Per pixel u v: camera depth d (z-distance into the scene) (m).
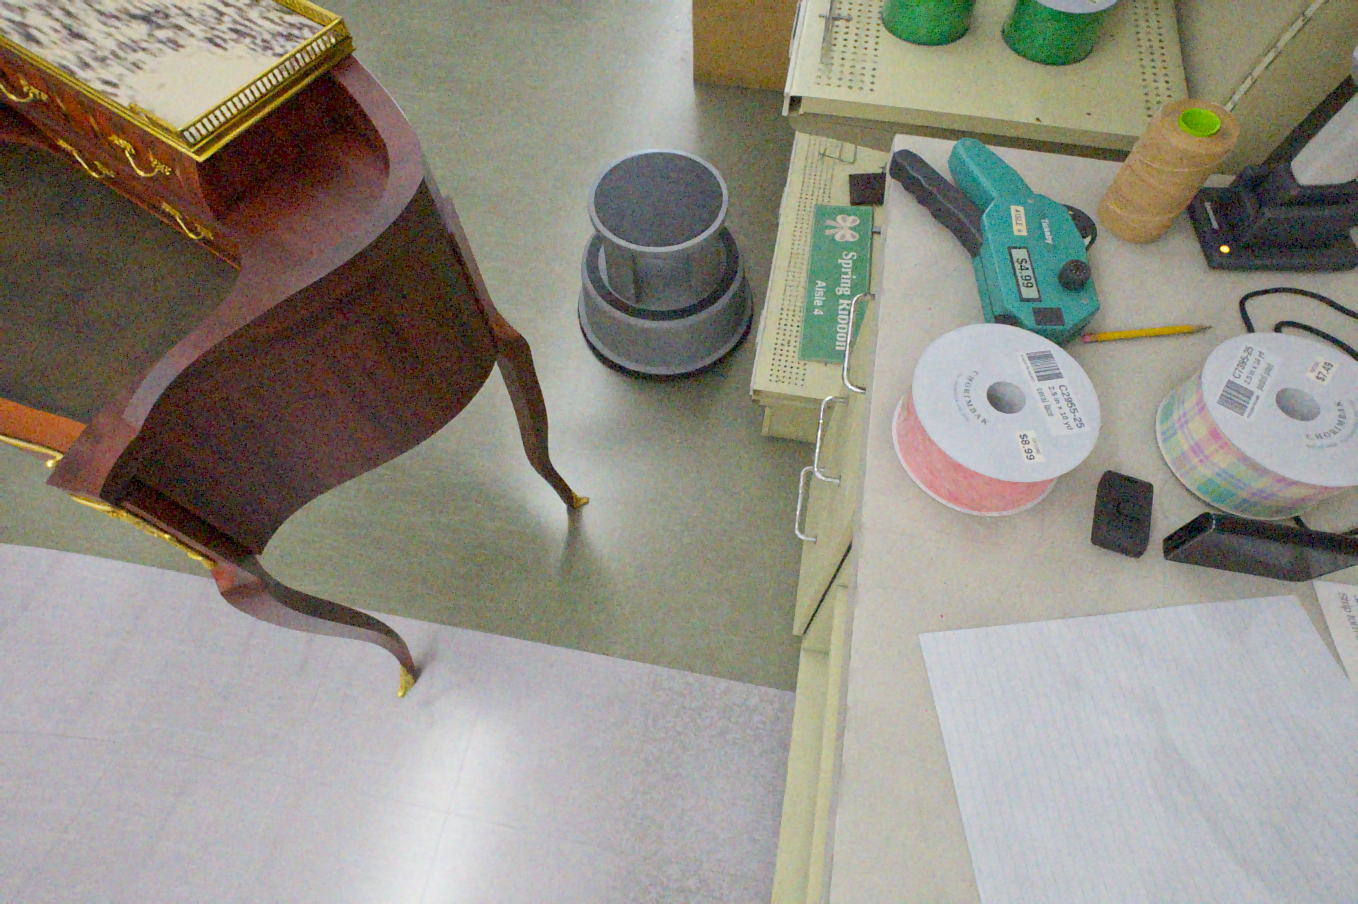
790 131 2.040
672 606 1.421
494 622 1.411
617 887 1.205
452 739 1.314
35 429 0.763
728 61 2.068
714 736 1.312
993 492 0.534
